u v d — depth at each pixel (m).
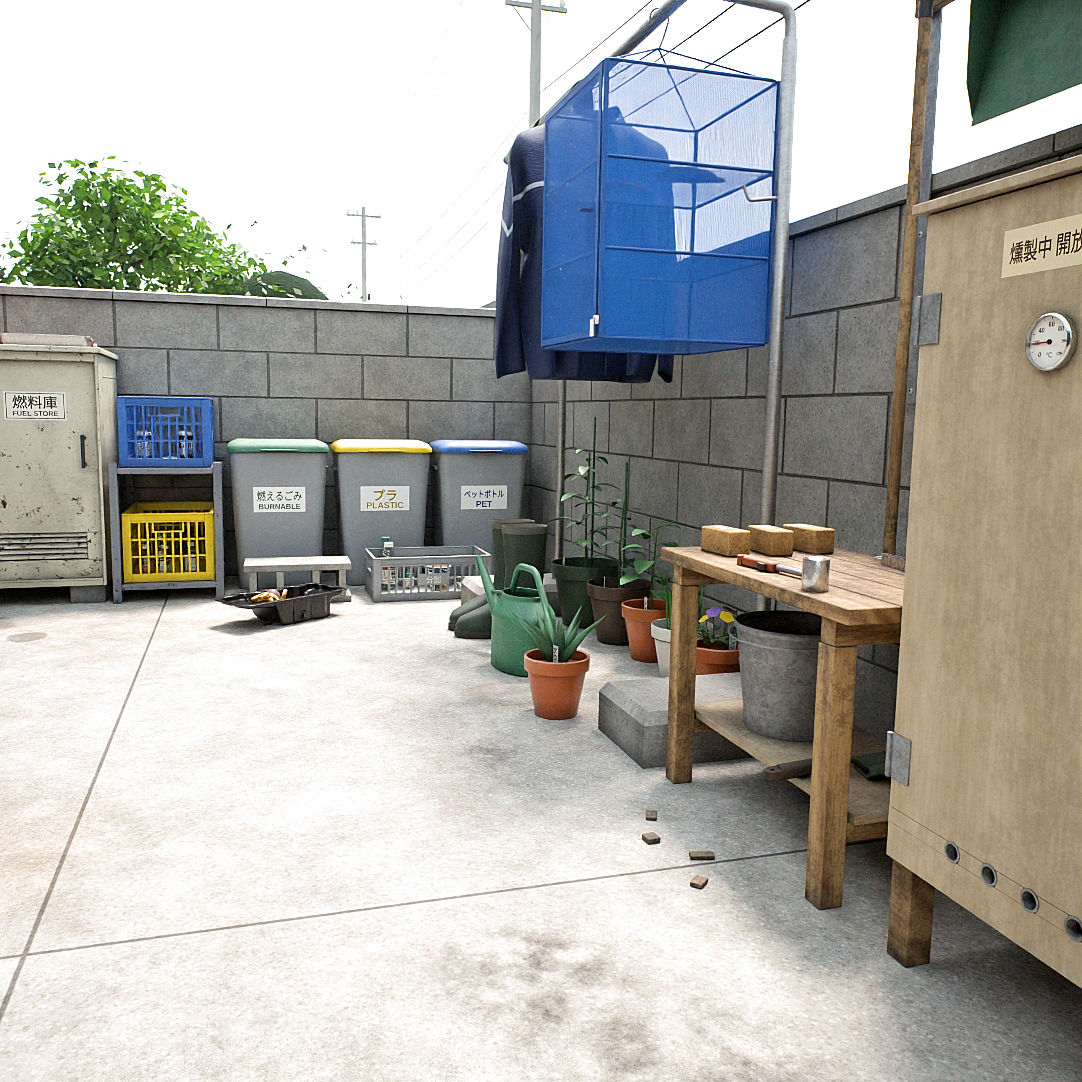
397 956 1.272
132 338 3.931
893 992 1.209
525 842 1.616
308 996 1.182
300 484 3.835
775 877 1.507
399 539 3.991
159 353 3.966
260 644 2.954
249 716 2.258
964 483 1.123
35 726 2.164
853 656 1.367
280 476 3.807
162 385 3.985
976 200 1.097
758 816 1.736
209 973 1.227
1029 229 1.022
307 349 4.137
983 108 1.580
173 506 4.018
